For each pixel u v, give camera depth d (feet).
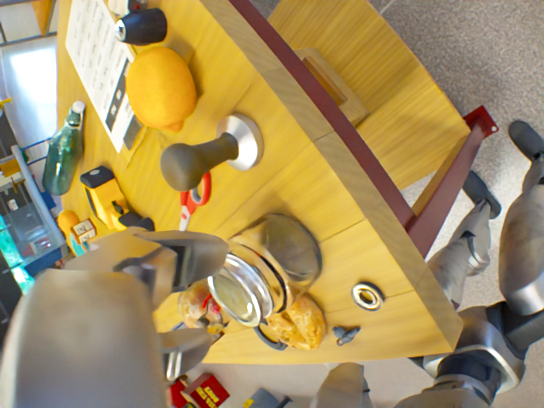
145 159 1.627
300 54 2.741
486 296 3.600
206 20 0.940
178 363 0.500
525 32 2.224
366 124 2.986
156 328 0.245
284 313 1.306
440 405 0.977
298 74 1.382
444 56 2.821
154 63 0.939
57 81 2.165
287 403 9.269
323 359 1.369
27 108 16.813
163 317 2.826
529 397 3.639
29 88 14.532
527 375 3.554
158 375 0.194
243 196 1.213
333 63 2.908
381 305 0.966
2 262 21.429
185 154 0.854
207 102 1.112
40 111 14.404
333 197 0.940
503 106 2.655
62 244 11.532
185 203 1.471
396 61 2.519
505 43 2.386
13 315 20.462
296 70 1.388
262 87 0.925
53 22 8.768
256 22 1.400
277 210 1.124
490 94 2.691
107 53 1.416
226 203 1.307
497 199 3.073
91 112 1.895
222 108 1.076
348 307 1.108
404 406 1.142
